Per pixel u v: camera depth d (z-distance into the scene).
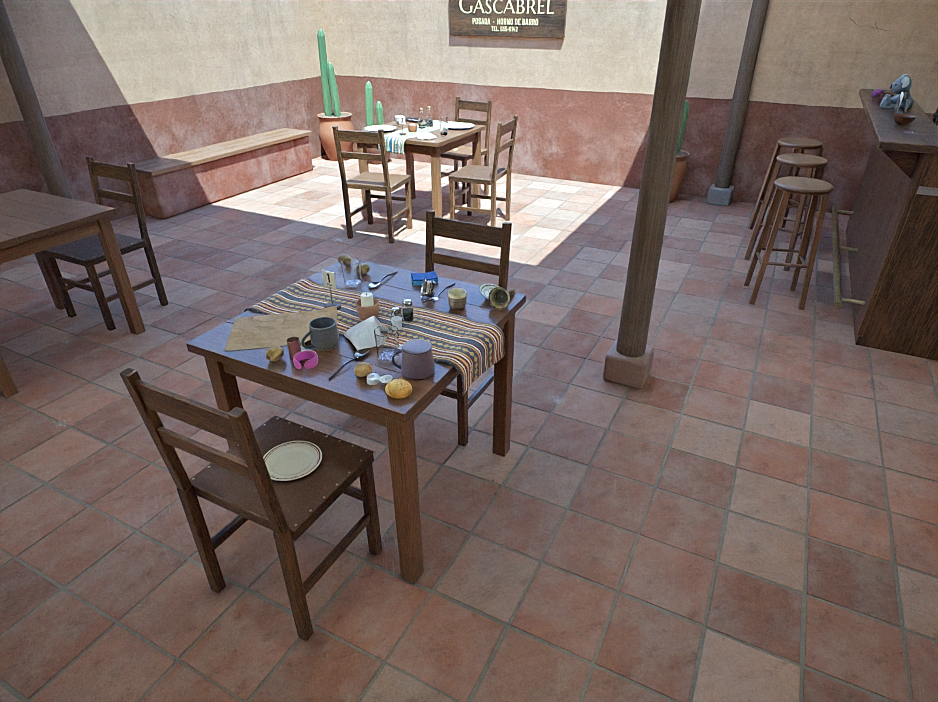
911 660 1.790
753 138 5.560
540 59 6.115
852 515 2.294
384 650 1.818
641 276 2.781
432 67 6.689
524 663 1.782
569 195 6.048
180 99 5.672
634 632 1.869
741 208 5.670
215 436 2.709
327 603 1.962
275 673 1.756
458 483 2.446
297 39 6.782
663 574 2.058
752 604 1.956
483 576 2.051
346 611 1.933
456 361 1.831
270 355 1.817
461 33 6.329
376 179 4.842
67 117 4.829
